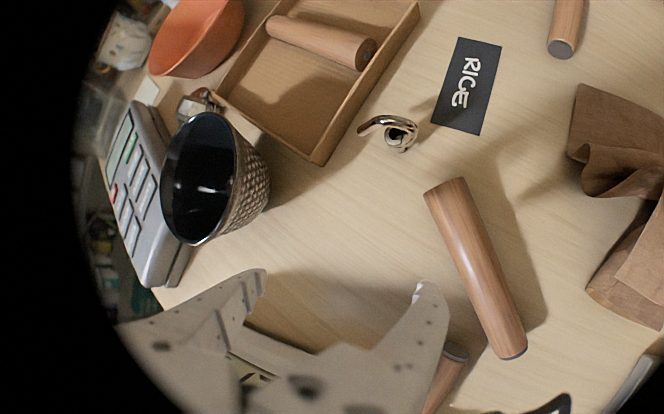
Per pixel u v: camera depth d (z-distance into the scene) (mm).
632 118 131
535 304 132
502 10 174
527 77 160
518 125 155
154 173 160
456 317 140
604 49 152
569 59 157
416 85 174
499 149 155
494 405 120
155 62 196
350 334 149
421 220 156
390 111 174
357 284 155
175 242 162
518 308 133
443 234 134
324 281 159
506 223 145
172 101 233
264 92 195
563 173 144
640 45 146
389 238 157
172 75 188
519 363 125
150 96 248
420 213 157
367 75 164
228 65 219
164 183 135
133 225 153
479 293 122
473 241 126
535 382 119
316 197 172
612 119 135
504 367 126
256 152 153
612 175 116
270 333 158
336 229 165
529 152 151
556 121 151
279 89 192
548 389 115
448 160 160
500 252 143
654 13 147
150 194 153
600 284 111
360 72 180
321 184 173
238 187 120
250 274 85
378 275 154
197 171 158
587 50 155
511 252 141
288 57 198
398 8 184
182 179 147
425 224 155
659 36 143
